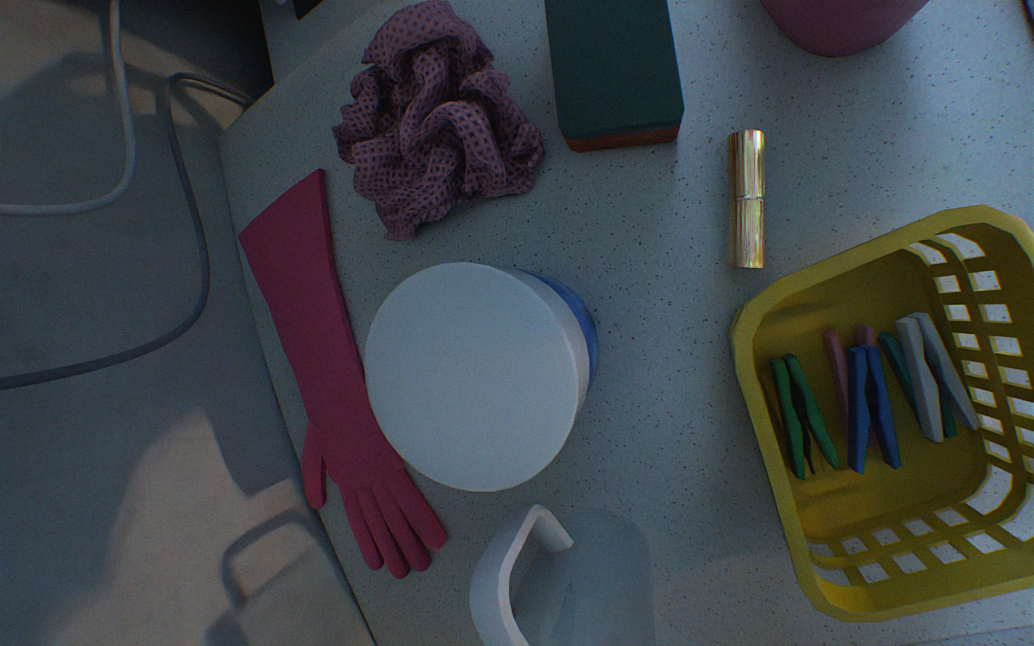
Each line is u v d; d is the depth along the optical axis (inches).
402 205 10.17
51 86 8.65
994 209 4.50
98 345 8.61
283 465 12.98
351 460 11.70
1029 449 5.14
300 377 12.24
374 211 11.20
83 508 7.27
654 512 9.23
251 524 11.04
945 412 6.34
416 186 9.54
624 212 8.92
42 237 7.91
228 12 15.92
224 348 12.25
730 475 8.54
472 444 6.55
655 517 9.23
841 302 7.32
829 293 7.40
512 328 6.13
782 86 7.39
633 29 7.24
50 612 6.09
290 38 14.44
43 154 8.24
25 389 6.93
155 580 8.06
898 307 6.90
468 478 6.64
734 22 7.56
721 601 8.77
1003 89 5.82
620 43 7.36
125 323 9.40
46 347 7.51
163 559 8.41
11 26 7.90
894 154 6.73
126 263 9.80
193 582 8.84
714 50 7.79
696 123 8.14
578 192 9.23
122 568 7.53
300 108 11.98
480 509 10.90
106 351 8.76
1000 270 4.85
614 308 9.20
